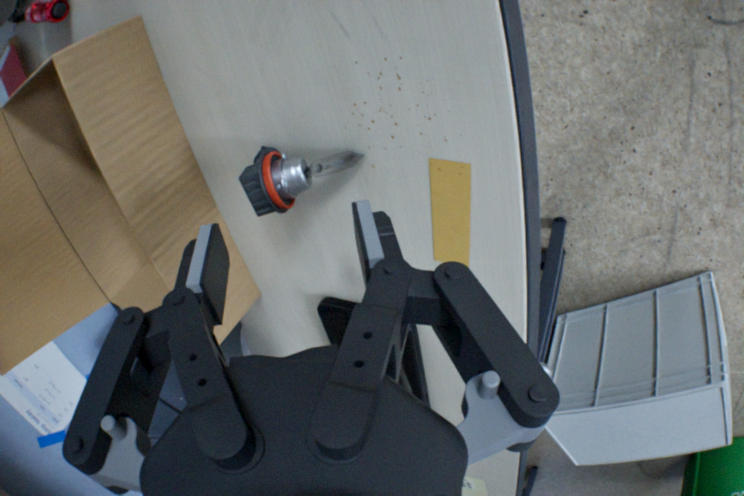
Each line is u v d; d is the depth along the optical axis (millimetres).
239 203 263
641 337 1054
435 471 82
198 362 100
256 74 190
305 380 103
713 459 1337
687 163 866
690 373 828
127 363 107
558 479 2276
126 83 197
